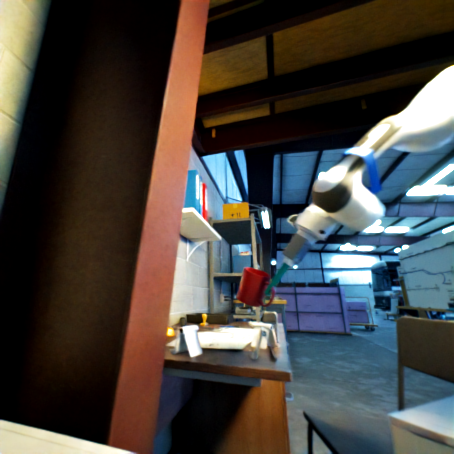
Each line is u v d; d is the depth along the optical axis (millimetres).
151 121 726
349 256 26876
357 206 562
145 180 674
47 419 581
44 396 600
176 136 669
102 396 552
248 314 2639
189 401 1608
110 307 605
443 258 3573
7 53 751
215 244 3209
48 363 621
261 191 8420
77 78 907
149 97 756
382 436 877
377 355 4383
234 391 1538
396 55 1878
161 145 587
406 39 1802
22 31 807
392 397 2500
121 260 631
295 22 1504
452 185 11402
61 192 771
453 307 3193
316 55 1927
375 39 1804
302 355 4258
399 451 464
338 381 2939
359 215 574
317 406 2242
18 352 661
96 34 943
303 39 1810
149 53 811
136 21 881
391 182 11775
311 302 7360
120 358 461
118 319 590
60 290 670
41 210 779
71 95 890
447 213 12682
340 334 6936
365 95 2290
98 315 610
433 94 541
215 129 2807
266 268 7699
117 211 677
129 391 482
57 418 573
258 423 1453
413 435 451
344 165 569
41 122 832
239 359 763
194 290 2259
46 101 858
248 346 973
